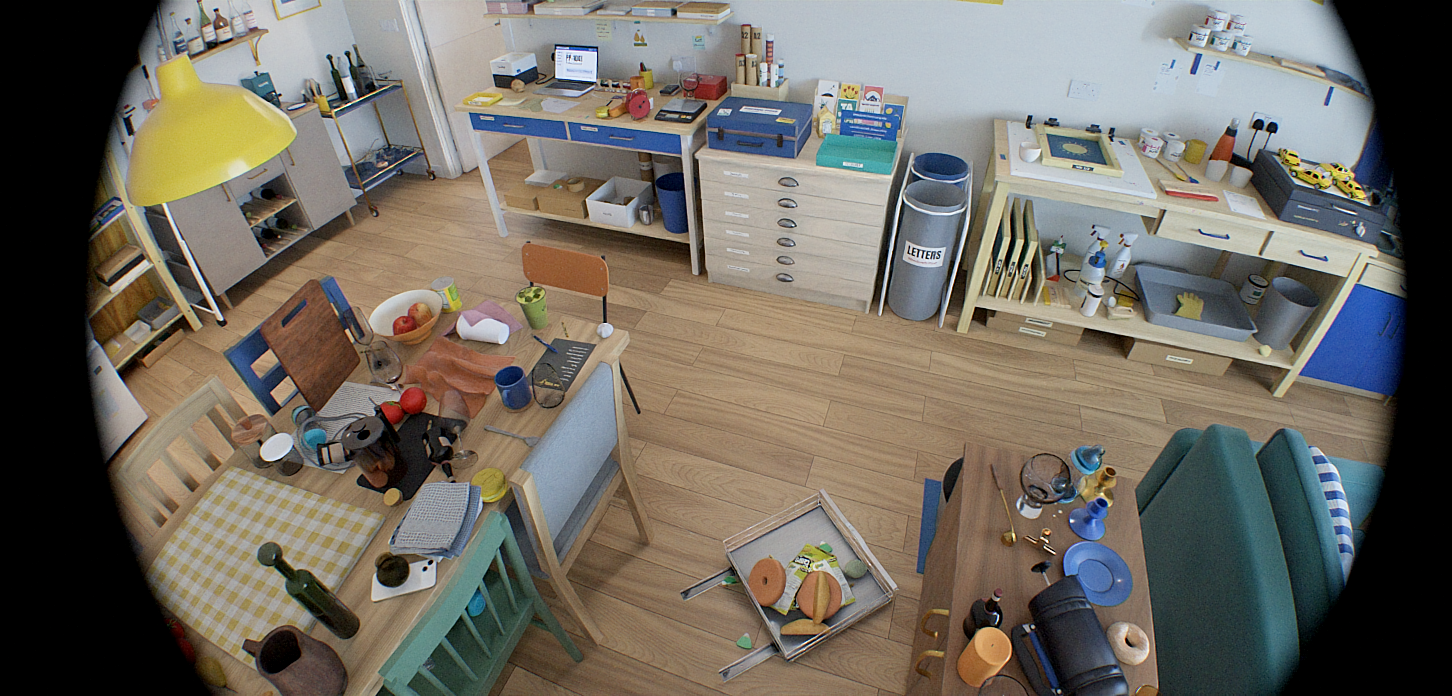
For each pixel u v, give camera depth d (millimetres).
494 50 4494
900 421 2491
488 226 3867
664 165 3433
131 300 2806
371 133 4309
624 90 3232
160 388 2646
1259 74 2327
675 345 2897
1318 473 1329
